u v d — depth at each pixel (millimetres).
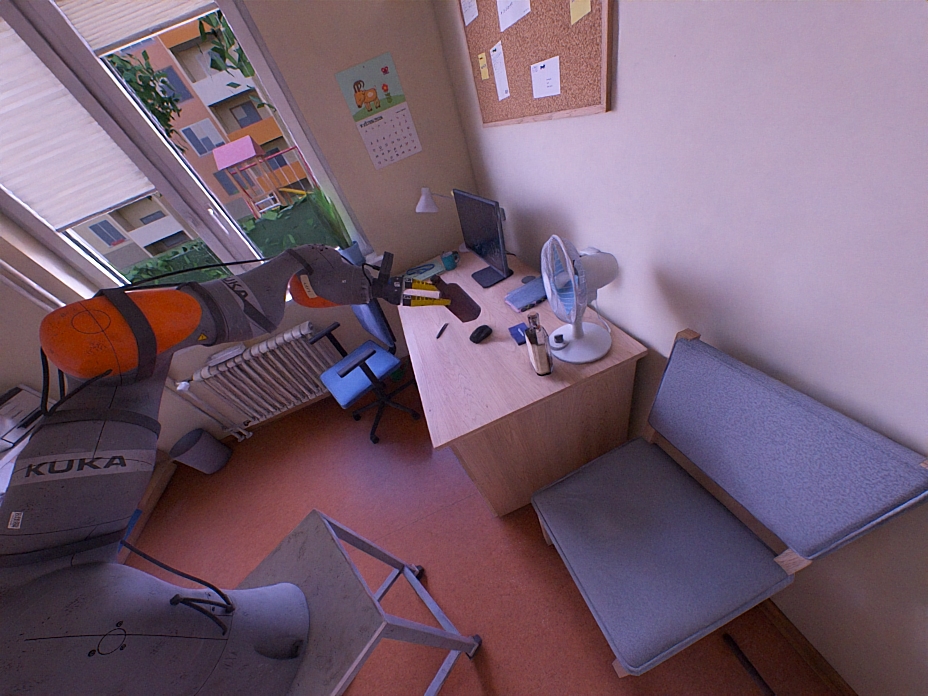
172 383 2006
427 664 1096
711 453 730
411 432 1937
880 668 673
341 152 1598
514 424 974
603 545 806
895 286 407
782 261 518
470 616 1159
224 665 486
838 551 648
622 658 656
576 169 924
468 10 1092
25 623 333
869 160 382
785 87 425
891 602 589
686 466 1046
